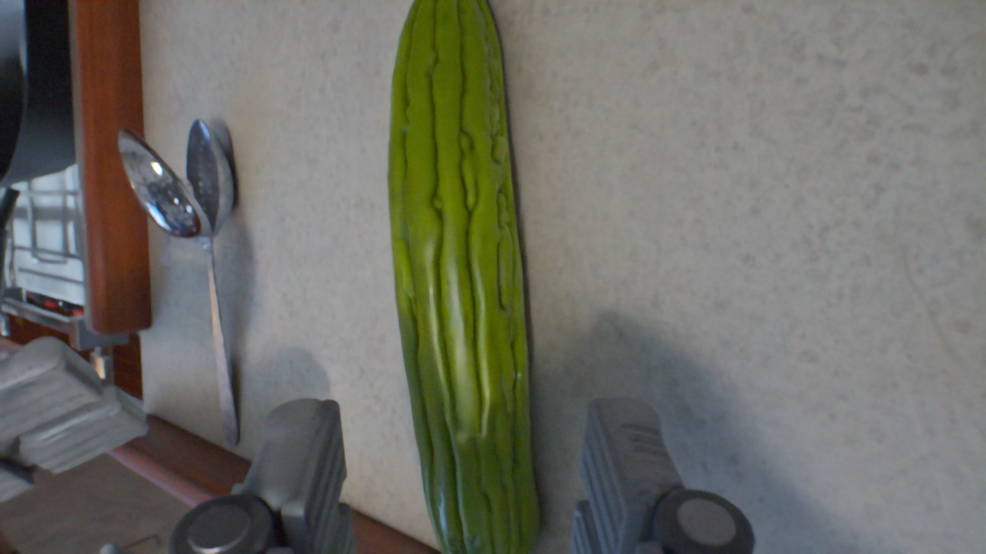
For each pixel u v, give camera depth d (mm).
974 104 122
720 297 156
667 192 163
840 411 141
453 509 174
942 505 130
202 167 297
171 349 347
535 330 192
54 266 627
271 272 280
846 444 141
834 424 142
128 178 263
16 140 519
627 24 166
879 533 138
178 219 293
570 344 184
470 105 169
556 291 186
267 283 283
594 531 130
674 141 161
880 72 132
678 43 158
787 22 142
